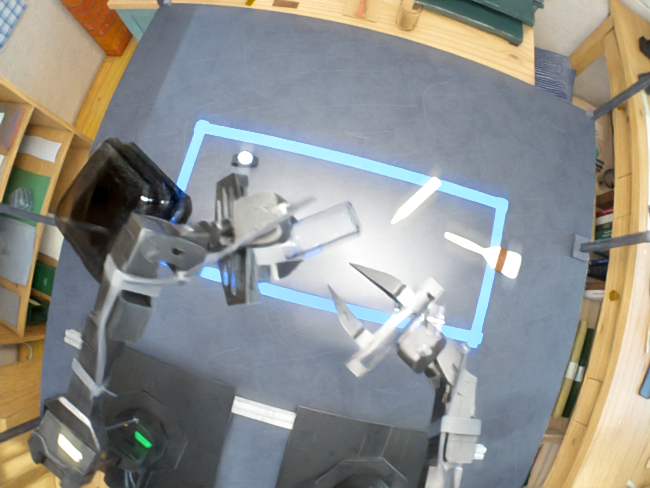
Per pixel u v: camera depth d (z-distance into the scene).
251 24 0.882
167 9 0.894
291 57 0.868
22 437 1.043
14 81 1.171
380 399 0.774
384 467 0.711
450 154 0.839
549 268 0.807
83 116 1.744
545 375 0.776
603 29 1.003
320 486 0.705
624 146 0.905
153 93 0.859
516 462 0.748
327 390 0.777
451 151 0.840
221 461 0.754
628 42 0.841
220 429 0.730
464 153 0.840
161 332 0.790
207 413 0.734
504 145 0.843
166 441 0.700
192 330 0.791
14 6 0.905
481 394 0.773
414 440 0.727
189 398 0.738
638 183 0.786
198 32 0.881
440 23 0.999
